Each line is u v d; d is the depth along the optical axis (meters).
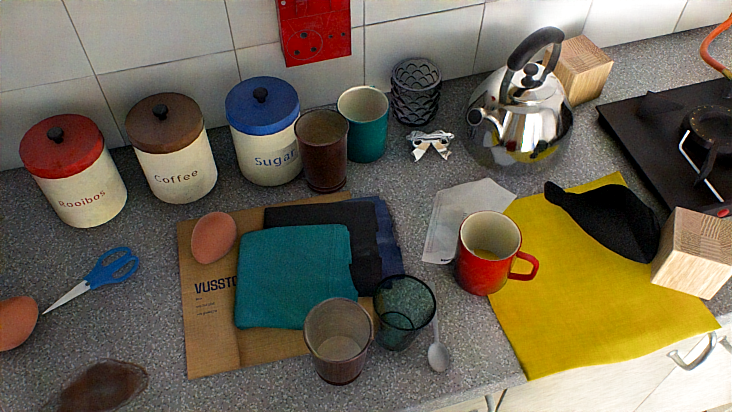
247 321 0.852
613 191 0.913
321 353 0.833
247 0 0.921
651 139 1.038
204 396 0.814
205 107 1.050
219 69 1.000
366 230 0.946
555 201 0.968
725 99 1.093
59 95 0.954
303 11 0.902
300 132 0.963
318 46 0.962
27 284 0.911
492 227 0.890
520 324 0.872
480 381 0.826
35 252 0.942
